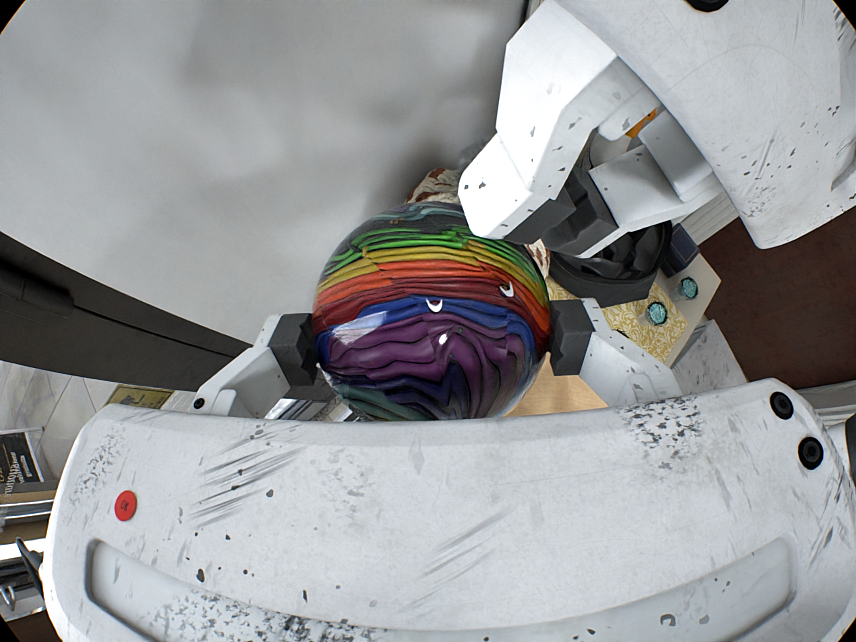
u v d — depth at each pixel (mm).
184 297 280
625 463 53
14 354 143
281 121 221
